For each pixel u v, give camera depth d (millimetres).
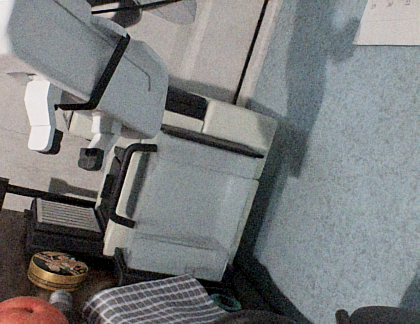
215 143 692
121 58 422
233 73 1123
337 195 709
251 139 789
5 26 305
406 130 611
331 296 668
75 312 609
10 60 318
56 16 349
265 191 915
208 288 739
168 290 580
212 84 1115
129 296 533
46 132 355
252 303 861
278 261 815
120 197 743
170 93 730
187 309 564
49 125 354
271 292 812
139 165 740
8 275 649
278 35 1024
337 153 734
